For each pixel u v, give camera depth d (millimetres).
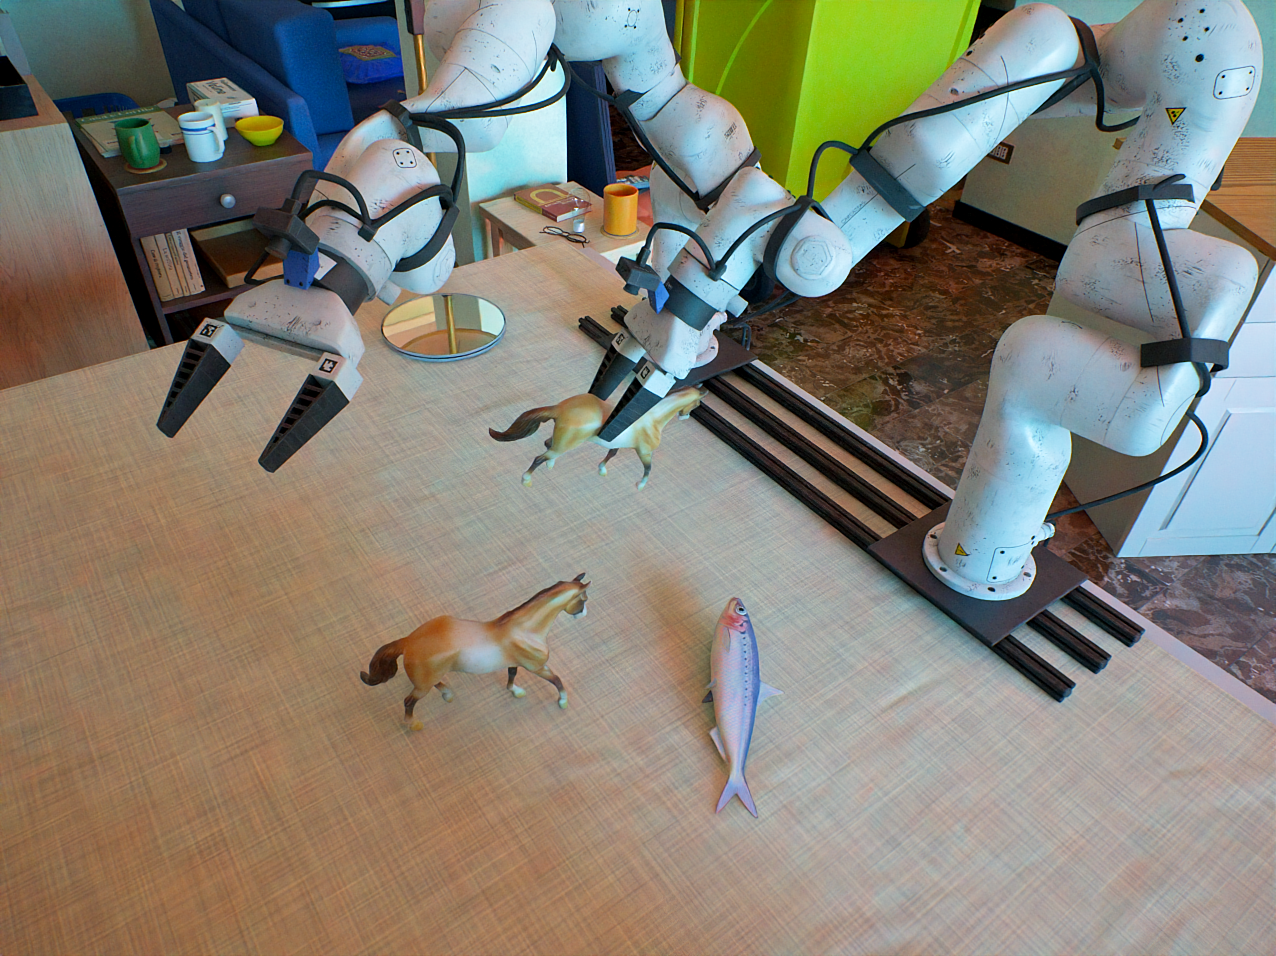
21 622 981
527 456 1229
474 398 1332
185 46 3056
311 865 781
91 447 1217
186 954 723
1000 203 3492
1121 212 815
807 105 2638
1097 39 882
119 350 2273
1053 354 844
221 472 1184
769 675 953
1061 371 839
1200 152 786
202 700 909
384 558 1071
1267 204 1824
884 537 1124
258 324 725
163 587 1025
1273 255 1669
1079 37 821
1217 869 802
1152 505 2044
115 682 923
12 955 719
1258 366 1815
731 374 1402
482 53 862
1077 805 846
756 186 872
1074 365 833
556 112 2319
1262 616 2020
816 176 2866
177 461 1199
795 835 815
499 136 893
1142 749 896
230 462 1201
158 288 2326
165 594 1017
